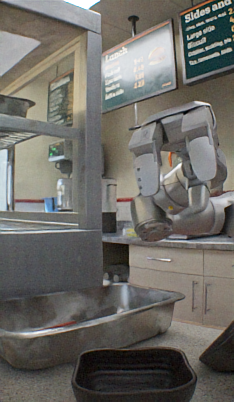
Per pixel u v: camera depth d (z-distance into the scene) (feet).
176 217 1.920
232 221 1.981
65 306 1.740
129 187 10.974
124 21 9.306
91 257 2.143
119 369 1.021
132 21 9.067
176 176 1.677
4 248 1.757
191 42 7.369
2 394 0.839
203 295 6.124
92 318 1.681
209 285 6.060
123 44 9.263
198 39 7.225
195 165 1.019
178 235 7.060
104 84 9.706
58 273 1.961
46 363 1.129
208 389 0.932
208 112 1.148
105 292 1.944
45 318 1.636
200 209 1.191
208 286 6.073
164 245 6.966
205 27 7.101
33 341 1.105
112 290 1.981
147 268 7.295
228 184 8.310
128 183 11.028
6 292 1.711
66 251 2.025
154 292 1.831
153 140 1.115
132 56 8.926
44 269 1.902
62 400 0.872
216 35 6.866
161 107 10.288
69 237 2.056
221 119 8.658
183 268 6.573
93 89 2.351
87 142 2.255
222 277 5.917
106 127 12.169
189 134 1.061
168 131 1.249
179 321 1.817
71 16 2.300
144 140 1.113
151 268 7.207
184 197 1.673
